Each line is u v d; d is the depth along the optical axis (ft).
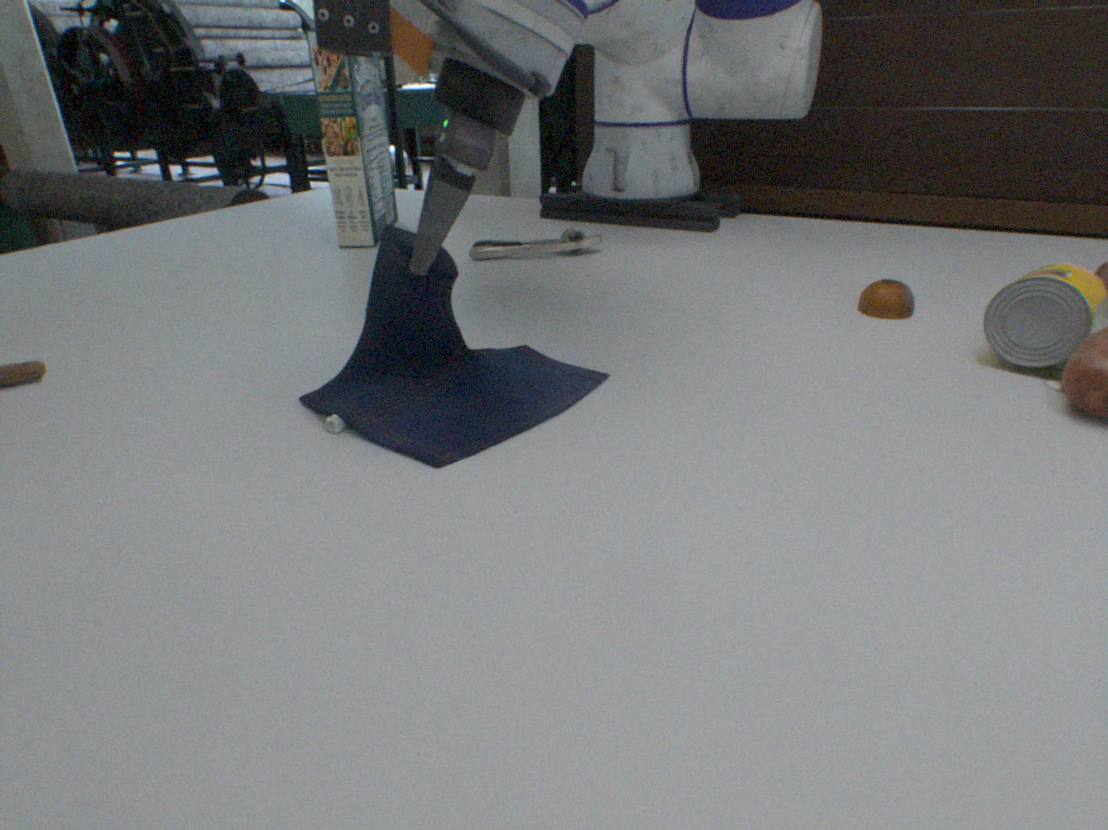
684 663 1.088
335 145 3.392
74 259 3.541
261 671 1.094
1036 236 3.489
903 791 0.891
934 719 0.986
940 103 4.133
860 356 2.168
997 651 1.094
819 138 4.520
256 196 8.117
